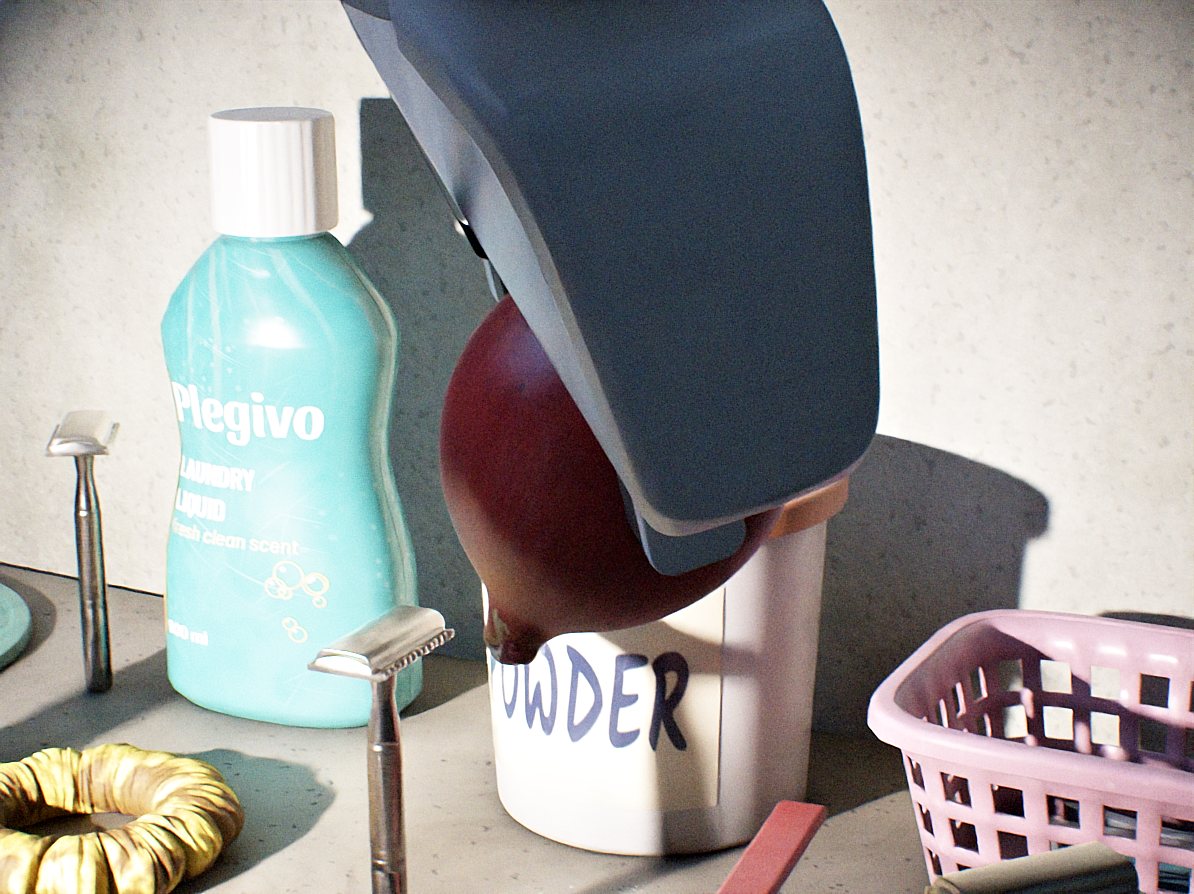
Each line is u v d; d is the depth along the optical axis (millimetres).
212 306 865
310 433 864
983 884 511
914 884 762
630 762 769
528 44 323
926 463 858
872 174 842
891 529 872
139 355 1040
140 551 1068
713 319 321
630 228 312
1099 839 682
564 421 421
